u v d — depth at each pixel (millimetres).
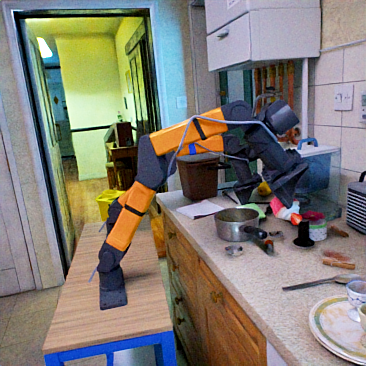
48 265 2573
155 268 1039
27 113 2293
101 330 773
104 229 1406
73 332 775
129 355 1489
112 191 3540
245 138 764
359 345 548
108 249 880
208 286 1054
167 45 2478
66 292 948
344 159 1186
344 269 804
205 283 1081
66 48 5814
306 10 1162
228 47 1282
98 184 5928
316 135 1311
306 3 1156
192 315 1347
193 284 1238
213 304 1031
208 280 1070
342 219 1104
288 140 1483
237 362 916
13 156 2323
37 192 2435
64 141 9546
